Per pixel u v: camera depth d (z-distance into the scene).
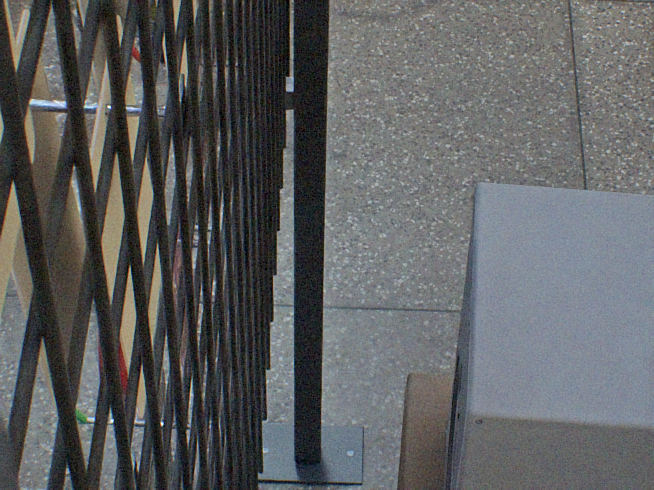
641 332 1.283
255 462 1.219
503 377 1.249
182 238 0.641
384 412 2.027
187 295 0.667
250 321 1.092
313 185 1.603
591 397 1.241
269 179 1.288
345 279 2.159
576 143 2.337
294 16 1.442
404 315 2.125
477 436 1.248
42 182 0.726
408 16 2.492
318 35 1.457
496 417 1.229
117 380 0.453
